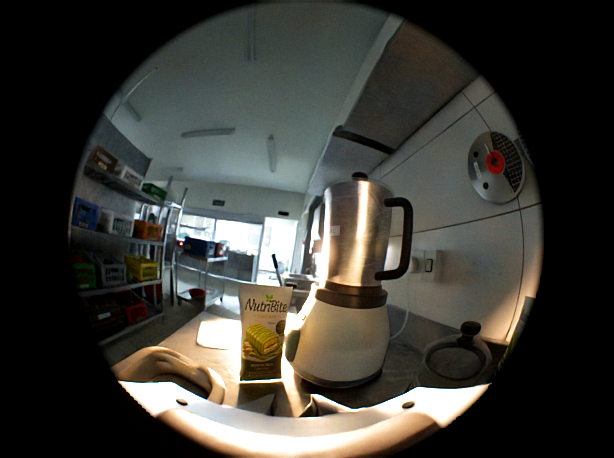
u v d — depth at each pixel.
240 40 0.462
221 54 0.591
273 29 0.391
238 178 4.174
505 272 0.092
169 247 3.556
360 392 0.150
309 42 0.599
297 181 4.098
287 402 0.128
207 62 0.636
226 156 2.980
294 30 0.428
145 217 1.116
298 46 0.660
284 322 0.196
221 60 0.687
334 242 0.257
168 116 1.326
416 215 0.431
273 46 0.642
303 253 3.054
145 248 1.290
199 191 4.405
